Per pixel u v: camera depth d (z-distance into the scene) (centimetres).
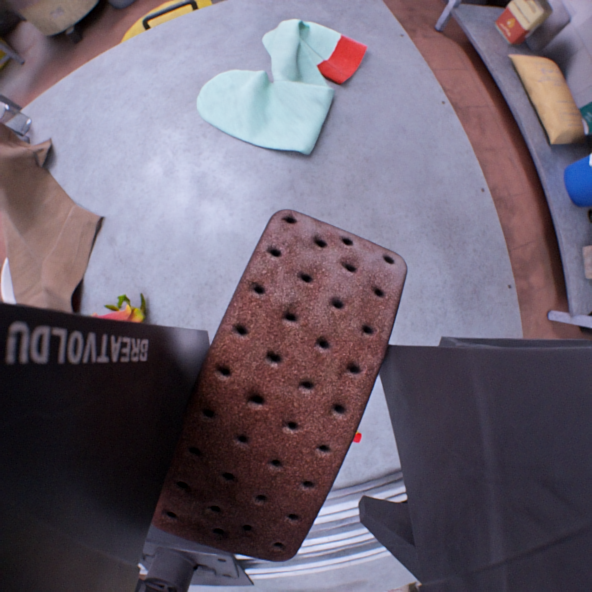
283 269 8.4
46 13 73.0
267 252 8.5
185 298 30.2
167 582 22.7
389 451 31.7
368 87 28.4
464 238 29.8
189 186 29.3
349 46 26.8
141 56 27.6
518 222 108.3
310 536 30.3
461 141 28.9
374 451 31.6
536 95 77.5
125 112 28.4
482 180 29.3
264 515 6.9
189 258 29.9
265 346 7.9
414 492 5.3
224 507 6.7
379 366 8.3
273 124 28.6
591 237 88.8
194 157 29.0
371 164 29.2
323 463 7.4
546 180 87.1
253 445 7.3
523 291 110.7
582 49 63.6
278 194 29.4
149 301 30.2
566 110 72.3
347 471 31.8
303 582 33.9
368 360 8.2
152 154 28.9
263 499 7.1
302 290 8.4
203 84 28.3
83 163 28.8
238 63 28.1
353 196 29.5
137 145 28.8
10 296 100.7
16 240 29.2
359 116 28.7
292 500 7.0
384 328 8.6
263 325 8.0
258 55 28.0
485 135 105.1
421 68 28.1
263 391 7.6
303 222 8.9
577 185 79.3
